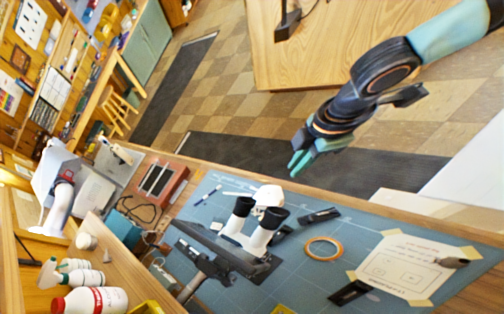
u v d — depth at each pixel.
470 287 0.354
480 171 0.405
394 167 0.959
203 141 1.836
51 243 0.749
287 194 0.589
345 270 0.466
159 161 0.939
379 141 1.019
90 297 0.371
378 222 0.448
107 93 2.459
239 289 0.618
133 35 2.348
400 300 0.402
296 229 0.552
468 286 0.355
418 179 0.899
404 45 0.207
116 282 0.502
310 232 0.529
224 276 0.397
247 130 1.554
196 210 0.802
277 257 0.562
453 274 0.367
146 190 0.959
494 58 0.836
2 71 2.166
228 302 0.632
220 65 1.920
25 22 2.055
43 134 2.571
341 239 0.484
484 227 0.560
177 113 2.198
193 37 2.327
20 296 0.209
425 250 0.395
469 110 0.849
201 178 0.827
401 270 0.410
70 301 0.354
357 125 0.274
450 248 0.376
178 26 2.610
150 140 2.427
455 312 0.358
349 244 0.472
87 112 2.449
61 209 0.844
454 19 0.181
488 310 0.338
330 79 1.136
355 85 0.242
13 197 1.194
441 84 0.921
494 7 0.169
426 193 0.446
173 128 2.184
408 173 0.923
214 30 2.101
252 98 1.591
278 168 1.325
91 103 2.415
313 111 1.264
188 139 1.977
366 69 0.226
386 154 0.989
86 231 0.681
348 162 1.082
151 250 0.929
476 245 0.358
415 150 0.928
